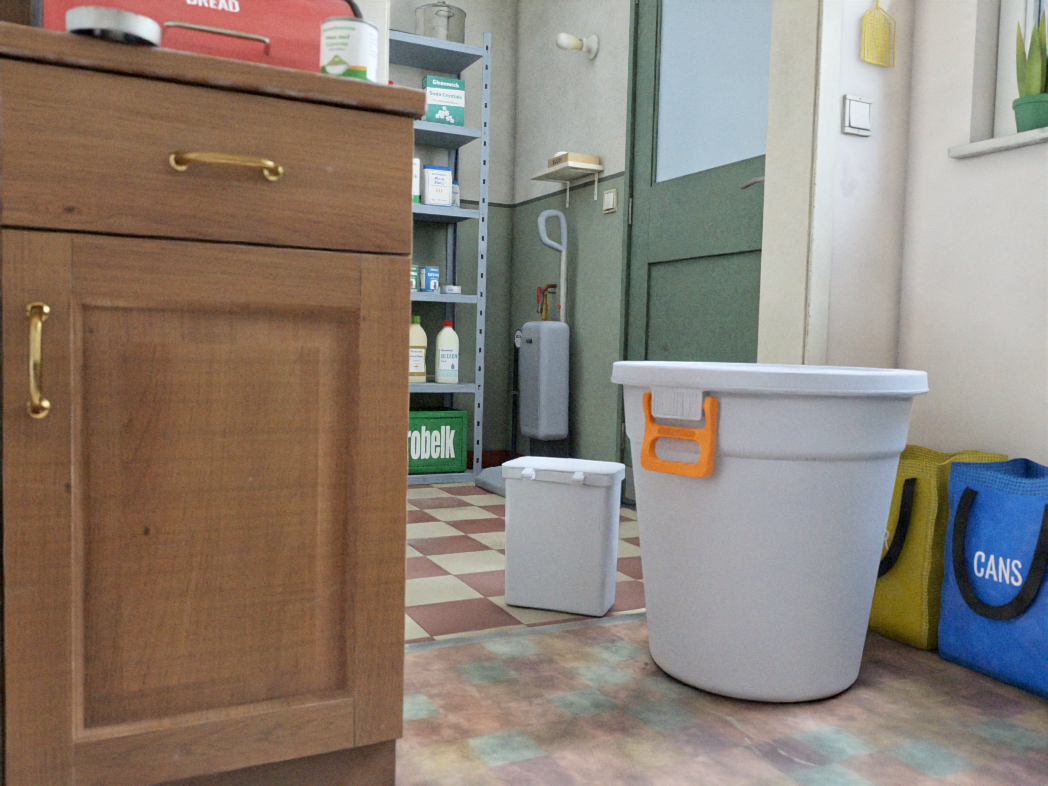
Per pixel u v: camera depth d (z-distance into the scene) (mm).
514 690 1442
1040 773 1203
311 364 996
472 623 1779
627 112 3087
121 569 921
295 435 993
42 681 893
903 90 2008
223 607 970
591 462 1917
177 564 945
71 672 905
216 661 970
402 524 1056
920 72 1995
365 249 1014
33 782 896
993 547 1529
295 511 999
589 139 3333
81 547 907
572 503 1831
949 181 1928
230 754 982
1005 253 1810
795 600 1370
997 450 1827
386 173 1020
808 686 1402
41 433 879
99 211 890
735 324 2610
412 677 1485
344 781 1075
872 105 1955
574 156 3202
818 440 1318
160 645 943
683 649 1459
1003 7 1888
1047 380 1730
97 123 884
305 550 1007
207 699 973
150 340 920
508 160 3924
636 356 3067
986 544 1542
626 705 1393
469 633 1717
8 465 868
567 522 1838
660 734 1293
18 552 876
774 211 1995
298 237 980
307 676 1020
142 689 938
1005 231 1810
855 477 1354
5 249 855
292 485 995
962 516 1585
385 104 1004
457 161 3788
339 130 992
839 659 1418
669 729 1310
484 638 1683
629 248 3101
